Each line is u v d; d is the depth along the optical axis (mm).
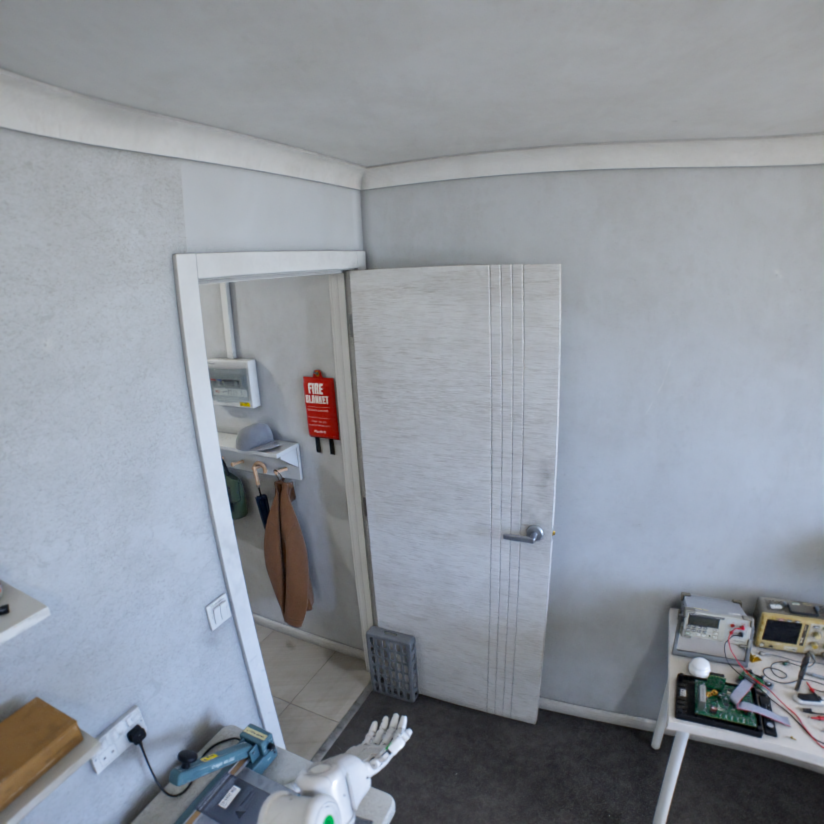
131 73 801
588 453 1899
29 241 870
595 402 1838
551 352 1731
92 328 1022
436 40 789
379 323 1972
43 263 902
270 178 1505
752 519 1694
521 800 1820
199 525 1362
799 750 1211
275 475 2568
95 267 1011
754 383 1584
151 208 1126
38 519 929
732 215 1478
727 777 1814
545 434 1817
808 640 1509
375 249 2034
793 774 1801
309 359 2311
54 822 971
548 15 697
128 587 1142
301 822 586
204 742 1377
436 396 1955
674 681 1507
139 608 1172
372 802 1173
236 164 1354
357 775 721
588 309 1761
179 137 1140
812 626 1493
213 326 2509
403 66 902
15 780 730
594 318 1761
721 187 1468
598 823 1695
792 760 1835
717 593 1815
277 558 2511
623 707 2121
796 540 1641
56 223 915
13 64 732
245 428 2387
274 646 2808
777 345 1521
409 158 1766
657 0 644
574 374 1844
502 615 2099
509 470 1912
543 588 1984
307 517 2579
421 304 1880
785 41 758
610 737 2080
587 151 1579
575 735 2115
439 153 1701
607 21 710
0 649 862
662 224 1580
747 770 1833
